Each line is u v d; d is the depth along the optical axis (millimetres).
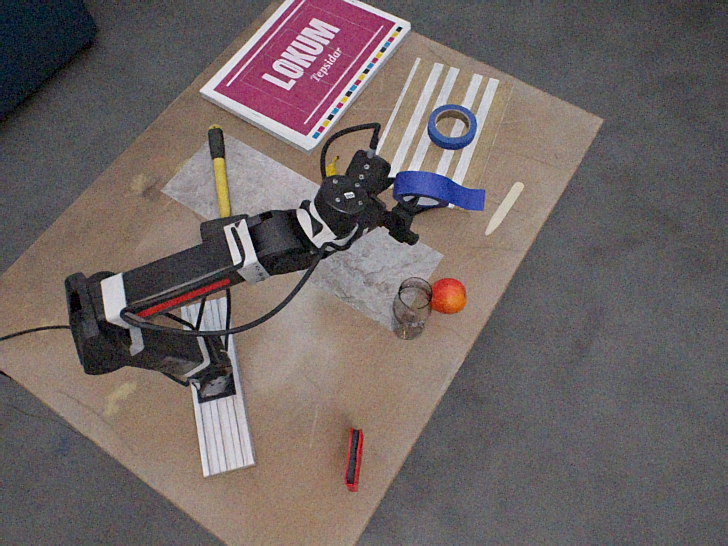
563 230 2198
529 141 1324
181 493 1011
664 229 2197
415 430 1054
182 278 675
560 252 2159
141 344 742
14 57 2249
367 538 1755
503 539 1751
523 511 1784
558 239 2182
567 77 2516
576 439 1874
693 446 1861
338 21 1456
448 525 1769
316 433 1053
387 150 1310
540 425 1893
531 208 1249
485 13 2682
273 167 1297
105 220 1243
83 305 648
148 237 1225
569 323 2041
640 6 2697
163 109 2456
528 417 1904
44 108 2464
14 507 1797
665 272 2121
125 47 2608
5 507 1797
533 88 1389
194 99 1382
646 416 1903
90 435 1053
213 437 1021
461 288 1100
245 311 1153
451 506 1791
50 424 1904
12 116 2447
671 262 2138
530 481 1821
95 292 661
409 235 798
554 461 1845
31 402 1935
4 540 1757
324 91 1361
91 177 2313
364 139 1329
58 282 1183
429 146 1314
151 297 663
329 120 1324
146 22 2673
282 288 1174
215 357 923
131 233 1229
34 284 1181
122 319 644
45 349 1123
